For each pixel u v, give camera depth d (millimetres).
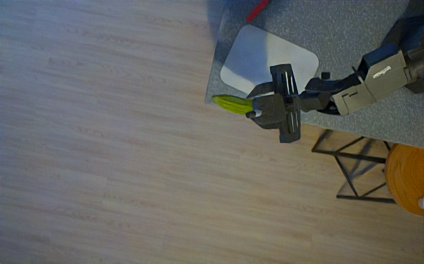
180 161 1689
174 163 1688
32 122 1696
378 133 772
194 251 1674
